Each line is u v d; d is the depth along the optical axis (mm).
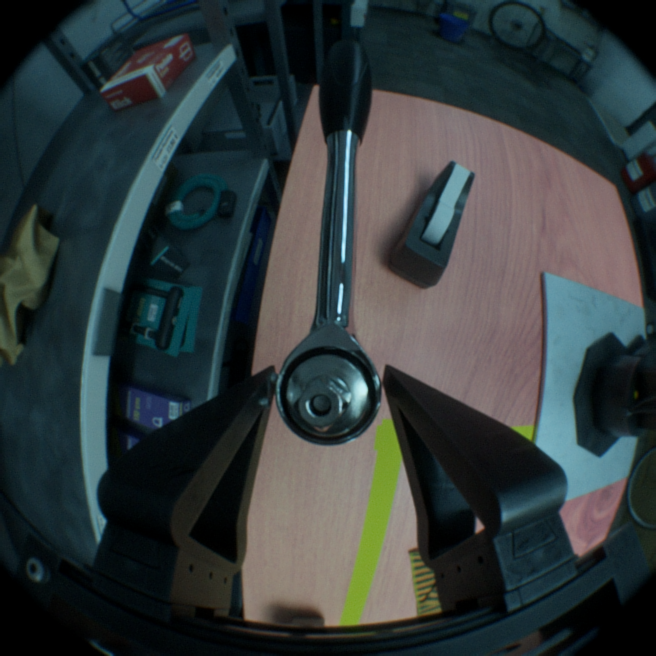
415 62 1306
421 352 316
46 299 215
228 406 72
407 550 281
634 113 1086
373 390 101
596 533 261
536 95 1311
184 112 261
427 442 69
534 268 330
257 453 85
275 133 881
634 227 1138
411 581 272
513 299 324
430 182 347
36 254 180
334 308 107
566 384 298
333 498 294
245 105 439
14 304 153
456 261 331
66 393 201
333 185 114
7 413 194
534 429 300
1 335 149
